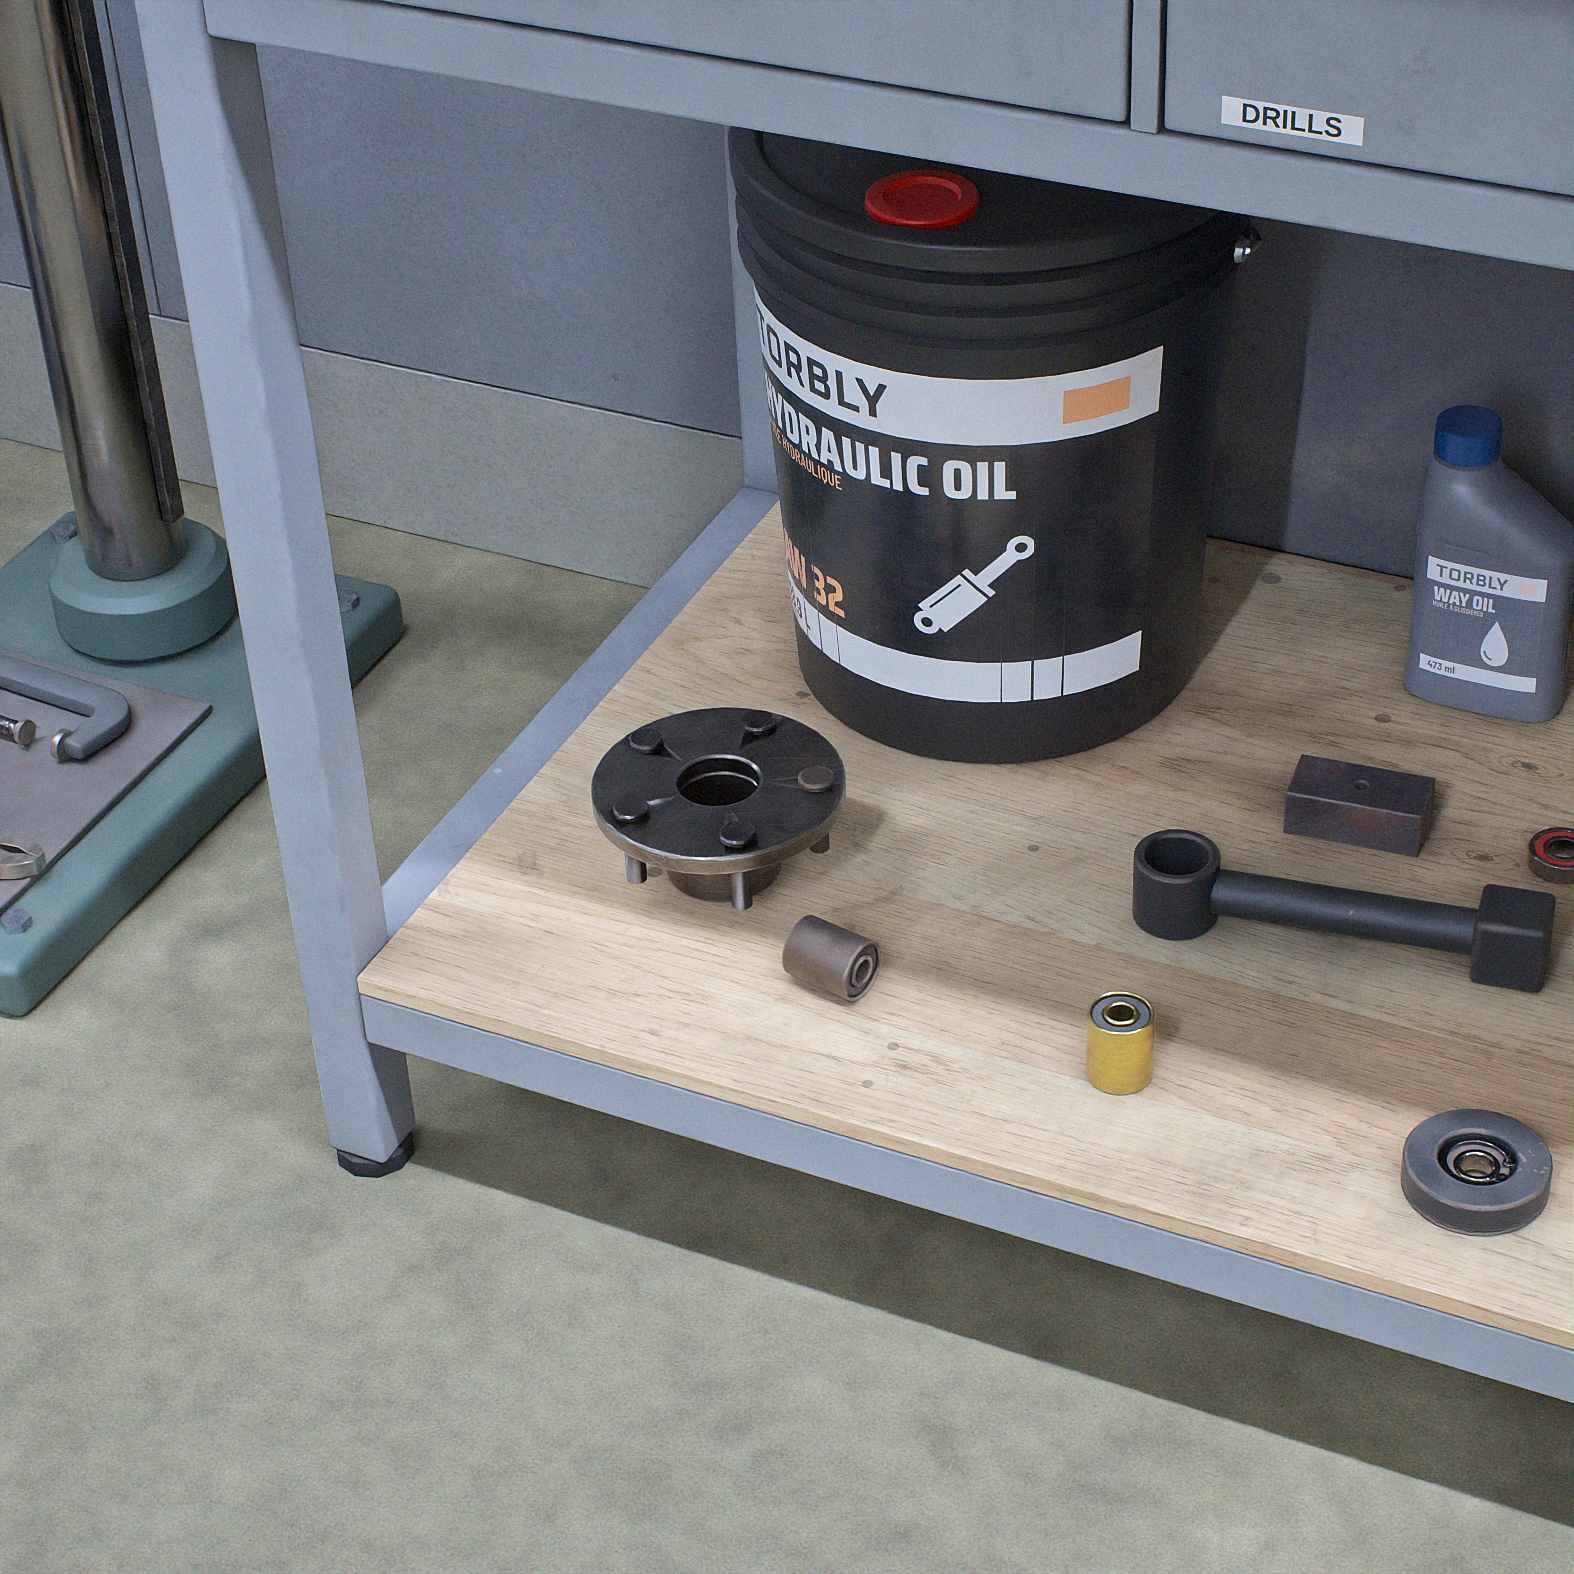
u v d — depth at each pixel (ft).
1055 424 6.131
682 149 7.383
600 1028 6.056
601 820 6.223
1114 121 4.489
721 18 4.650
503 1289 6.268
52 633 7.868
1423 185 4.320
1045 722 6.588
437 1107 6.687
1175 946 6.174
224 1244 6.397
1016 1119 5.813
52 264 7.210
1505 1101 5.797
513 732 7.718
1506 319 6.723
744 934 6.256
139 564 7.674
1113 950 6.172
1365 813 6.338
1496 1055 5.894
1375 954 6.131
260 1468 5.935
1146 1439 5.901
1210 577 7.165
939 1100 5.861
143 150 8.091
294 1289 6.292
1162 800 6.535
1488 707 6.695
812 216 5.983
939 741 6.635
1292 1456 5.855
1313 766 6.439
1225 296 6.286
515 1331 6.179
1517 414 6.835
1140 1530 5.736
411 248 7.892
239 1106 6.715
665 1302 6.223
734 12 4.635
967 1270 6.256
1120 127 4.476
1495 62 4.180
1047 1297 6.191
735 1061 5.968
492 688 7.866
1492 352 6.780
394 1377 6.099
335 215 7.938
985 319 5.957
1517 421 6.845
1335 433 7.054
